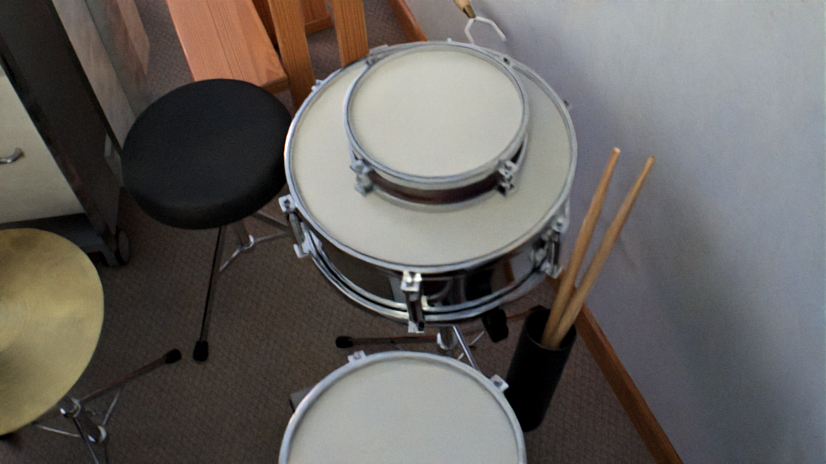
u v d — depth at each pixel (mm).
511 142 957
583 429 1497
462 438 855
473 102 1004
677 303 1202
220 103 1386
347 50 1753
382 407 873
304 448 836
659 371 1347
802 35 765
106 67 1373
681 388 1287
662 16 985
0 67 1180
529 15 1363
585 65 1228
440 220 956
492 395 887
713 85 933
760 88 853
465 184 931
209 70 1682
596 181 1332
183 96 1394
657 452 1438
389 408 873
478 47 1127
